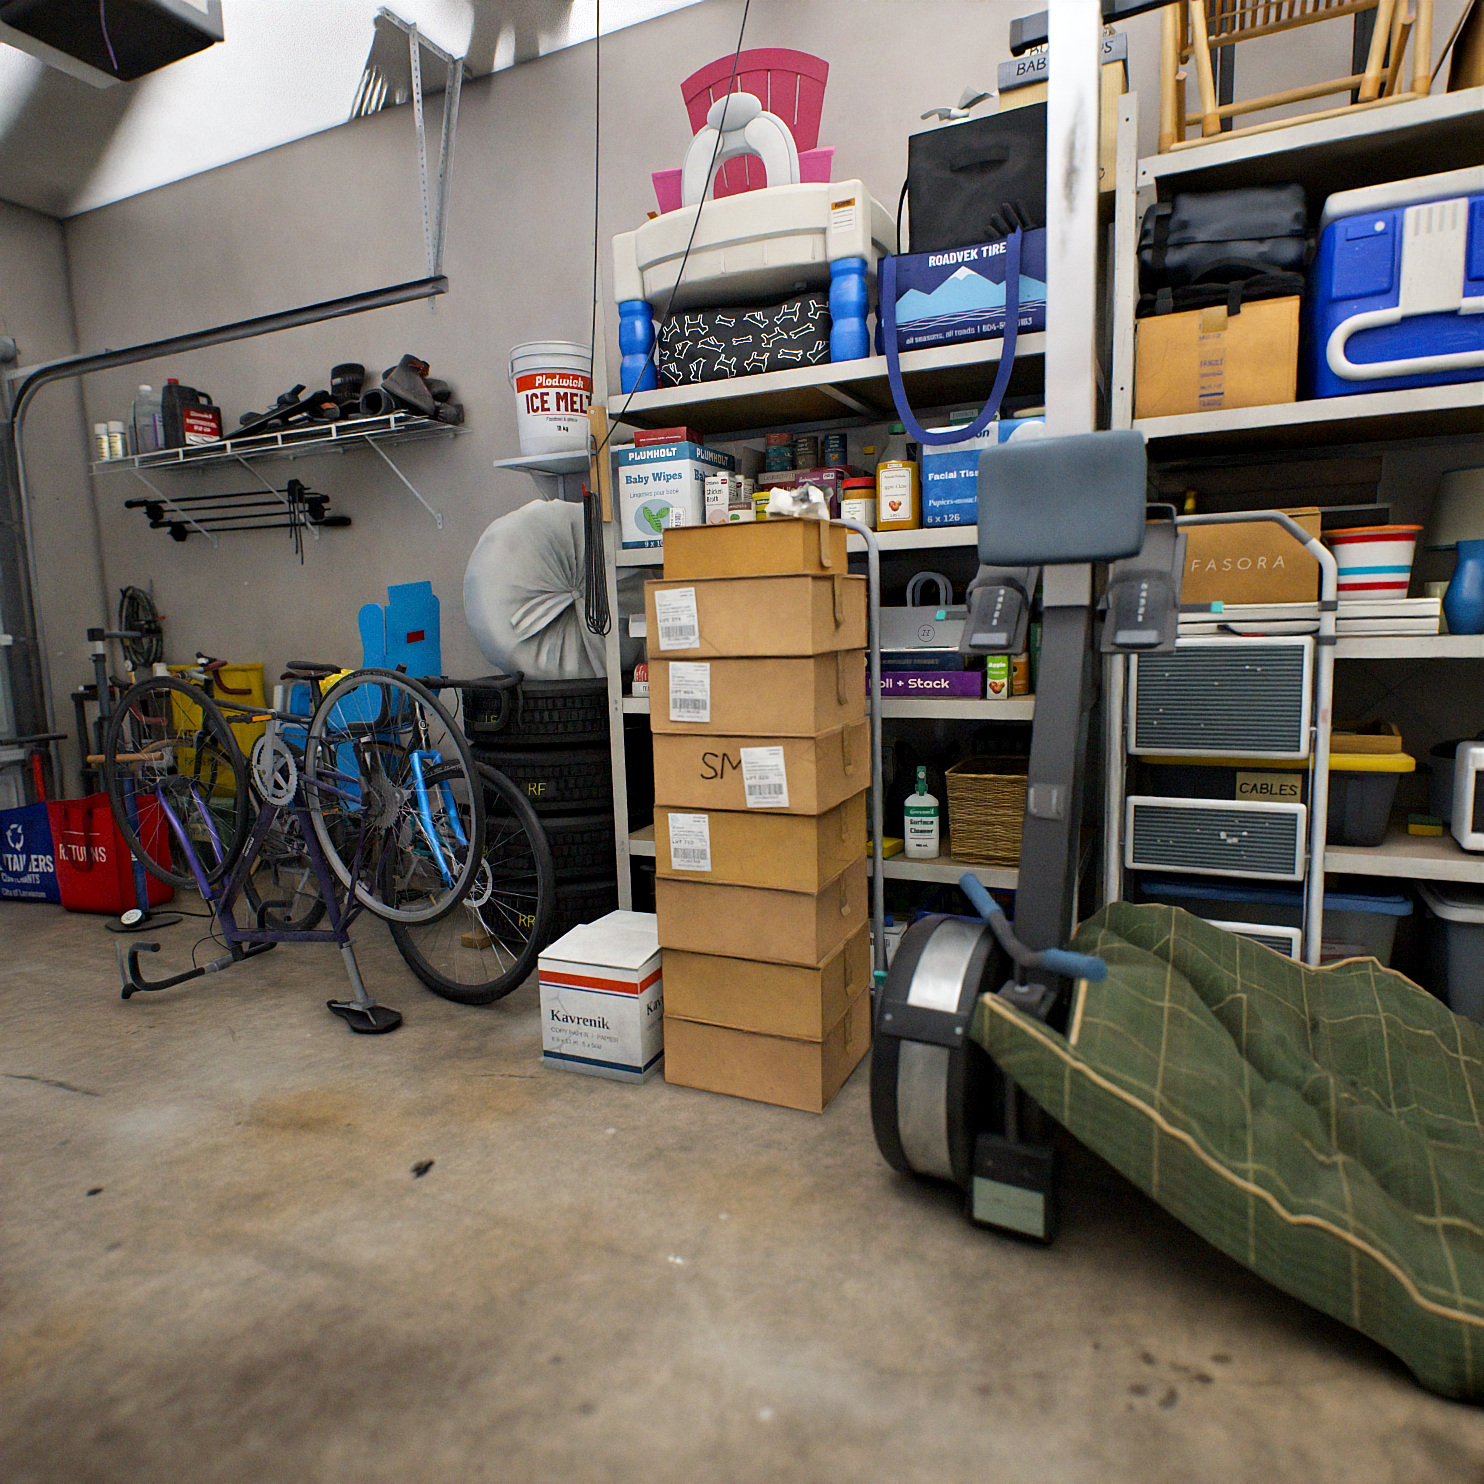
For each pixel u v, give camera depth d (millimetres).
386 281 3852
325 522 4117
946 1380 1350
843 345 2431
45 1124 2141
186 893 4008
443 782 2845
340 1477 1227
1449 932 2114
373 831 3008
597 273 2685
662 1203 1780
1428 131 1970
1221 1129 1431
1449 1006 2150
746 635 2006
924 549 2948
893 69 2923
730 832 2090
